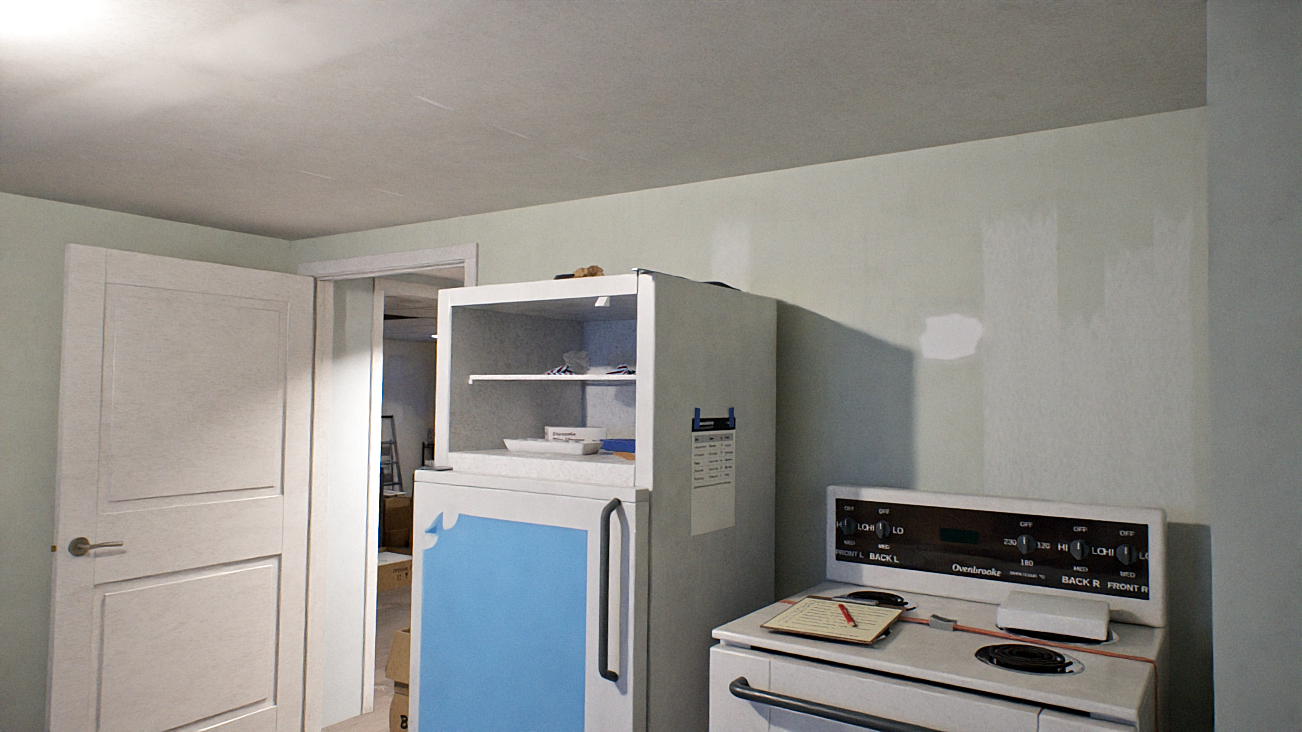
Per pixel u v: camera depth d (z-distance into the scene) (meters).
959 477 2.240
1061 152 2.134
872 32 1.588
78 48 1.722
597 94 1.933
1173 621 1.969
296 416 3.713
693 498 2.091
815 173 2.495
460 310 2.367
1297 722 0.739
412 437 10.579
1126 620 1.885
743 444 2.305
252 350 3.548
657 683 1.958
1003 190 2.206
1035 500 2.008
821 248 2.476
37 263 3.094
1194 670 1.944
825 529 2.437
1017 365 2.172
